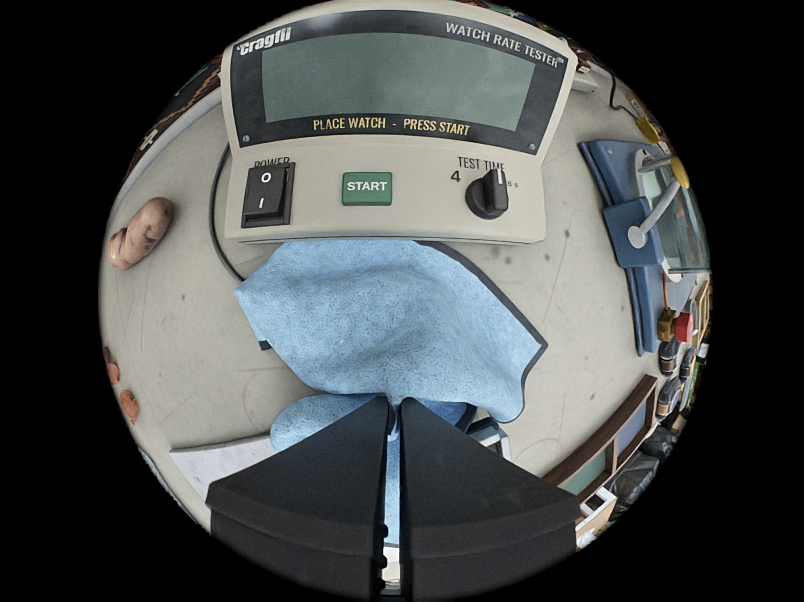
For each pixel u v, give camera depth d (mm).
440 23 70
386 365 107
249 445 160
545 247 195
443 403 150
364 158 136
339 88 102
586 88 188
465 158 141
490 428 123
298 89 97
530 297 194
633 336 213
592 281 202
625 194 174
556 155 195
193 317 163
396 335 130
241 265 168
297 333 143
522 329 191
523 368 191
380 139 133
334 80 97
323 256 171
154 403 155
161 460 151
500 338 187
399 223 142
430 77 100
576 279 199
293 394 175
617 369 211
